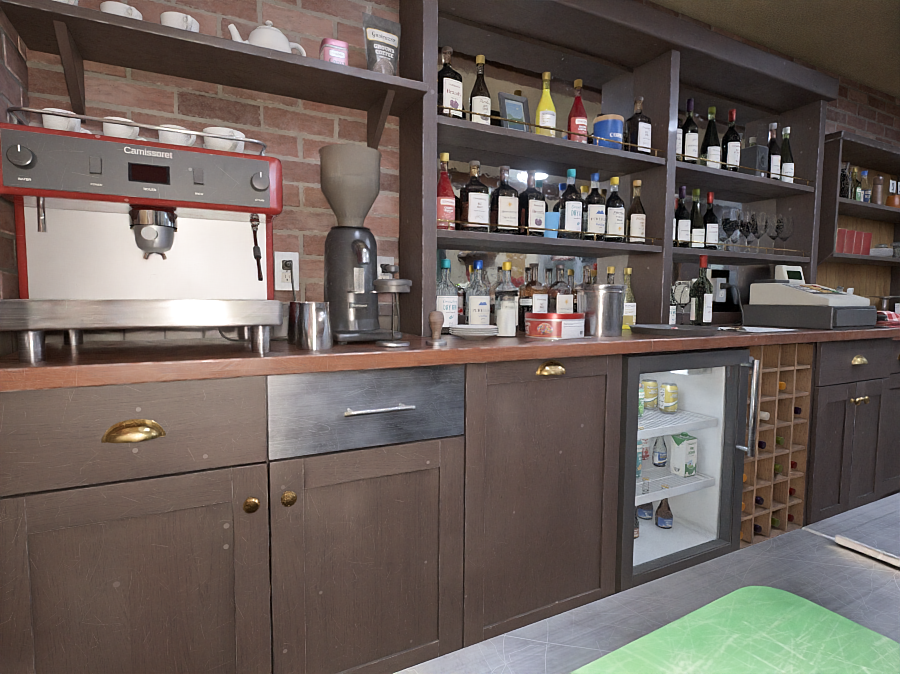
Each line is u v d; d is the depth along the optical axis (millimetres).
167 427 980
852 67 2787
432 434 1247
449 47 1622
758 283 2359
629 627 235
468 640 1339
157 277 1121
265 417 1062
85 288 1062
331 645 1173
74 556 931
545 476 1431
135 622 984
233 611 1067
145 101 1366
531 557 1428
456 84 1615
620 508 1568
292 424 1089
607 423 1517
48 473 898
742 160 2404
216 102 1443
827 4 2195
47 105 1270
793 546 314
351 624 1192
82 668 949
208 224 1160
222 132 1089
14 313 865
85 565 940
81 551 936
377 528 1205
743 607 232
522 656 216
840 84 2897
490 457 1341
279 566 1097
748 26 2377
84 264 1058
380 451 1187
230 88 1456
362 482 1180
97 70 1312
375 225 1683
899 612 248
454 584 1307
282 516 1093
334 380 1125
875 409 2288
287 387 1079
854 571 286
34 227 1016
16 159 856
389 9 1658
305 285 1592
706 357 1689
